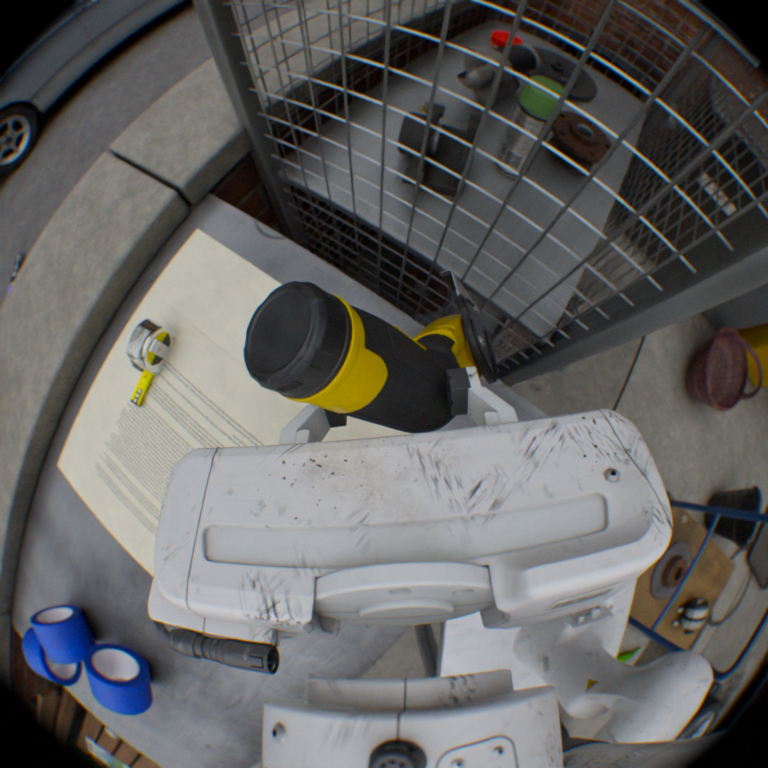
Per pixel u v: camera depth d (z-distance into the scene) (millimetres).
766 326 1142
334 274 450
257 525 118
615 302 387
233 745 339
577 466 119
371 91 590
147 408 418
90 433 408
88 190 401
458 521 114
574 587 80
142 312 435
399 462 132
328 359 114
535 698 56
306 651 381
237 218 458
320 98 536
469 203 554
